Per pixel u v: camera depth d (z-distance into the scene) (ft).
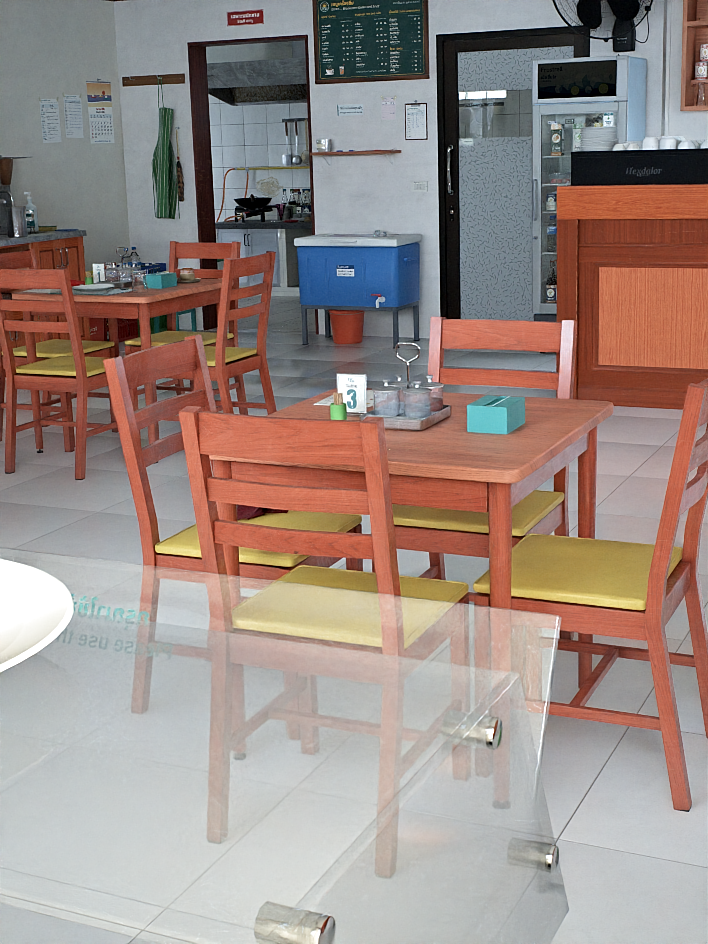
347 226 31.946
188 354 11.599
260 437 8.270
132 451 10.690
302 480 9.593
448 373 12.418
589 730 10.709
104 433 22.317
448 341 12.415
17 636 1.739
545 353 29.015
